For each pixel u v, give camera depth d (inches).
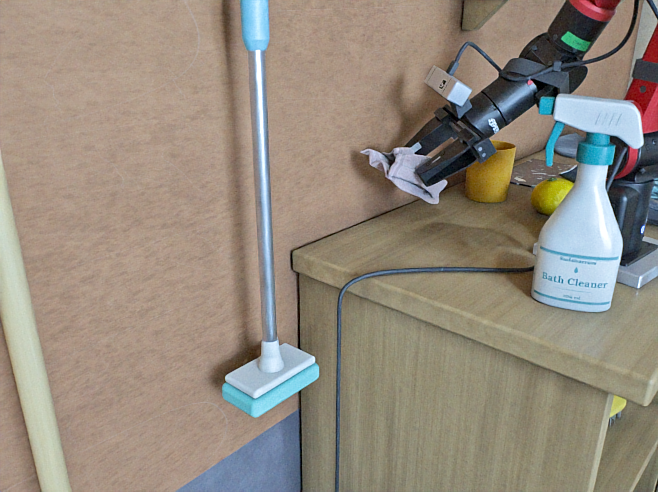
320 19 28.32
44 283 21.32
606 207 23.36
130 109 22.13
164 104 23.15
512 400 24.74
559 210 24.11
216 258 27.18
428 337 26.79
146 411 26.34
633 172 27.34
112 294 23.54
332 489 34.85
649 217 33.82
